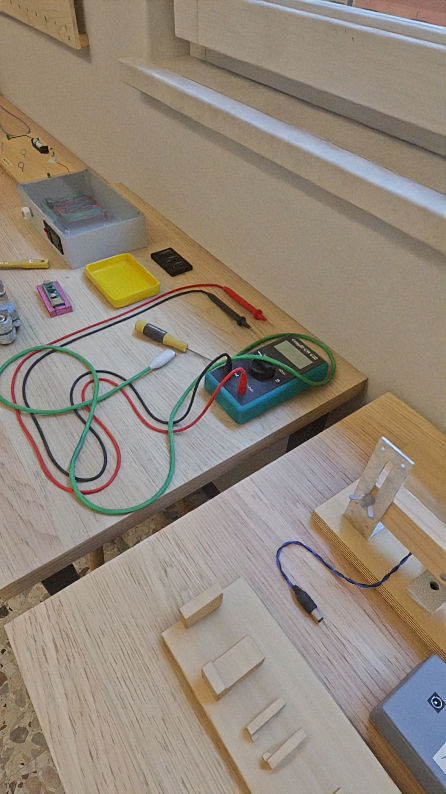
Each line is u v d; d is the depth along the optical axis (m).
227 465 0.517
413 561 0.398
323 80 0.503
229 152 0.641
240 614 0.370
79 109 0.994
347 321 0.588
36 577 0.429
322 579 0.400
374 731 0.329
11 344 0.622
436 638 0.357
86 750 0.317
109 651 0.358
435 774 0.284
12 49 1.180
